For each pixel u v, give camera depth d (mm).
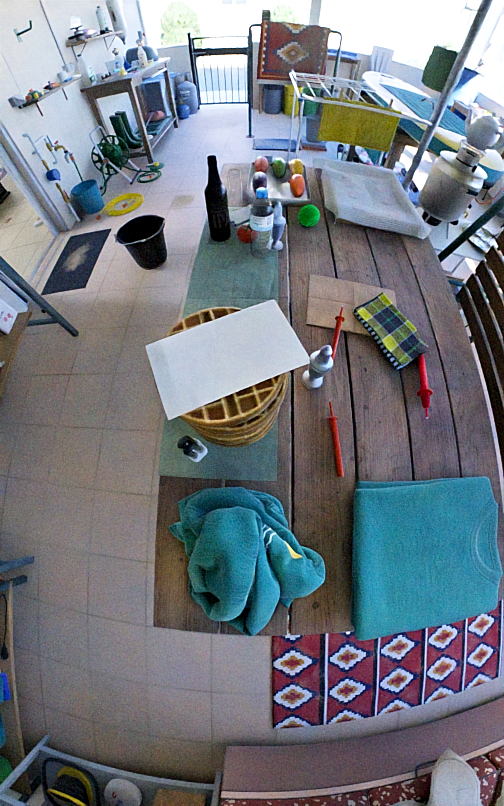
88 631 917
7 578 951
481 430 487
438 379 519
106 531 1070
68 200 1534
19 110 859
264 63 1501
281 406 488
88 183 1629
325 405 491
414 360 530
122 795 540
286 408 487
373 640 950
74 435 1199
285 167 705
